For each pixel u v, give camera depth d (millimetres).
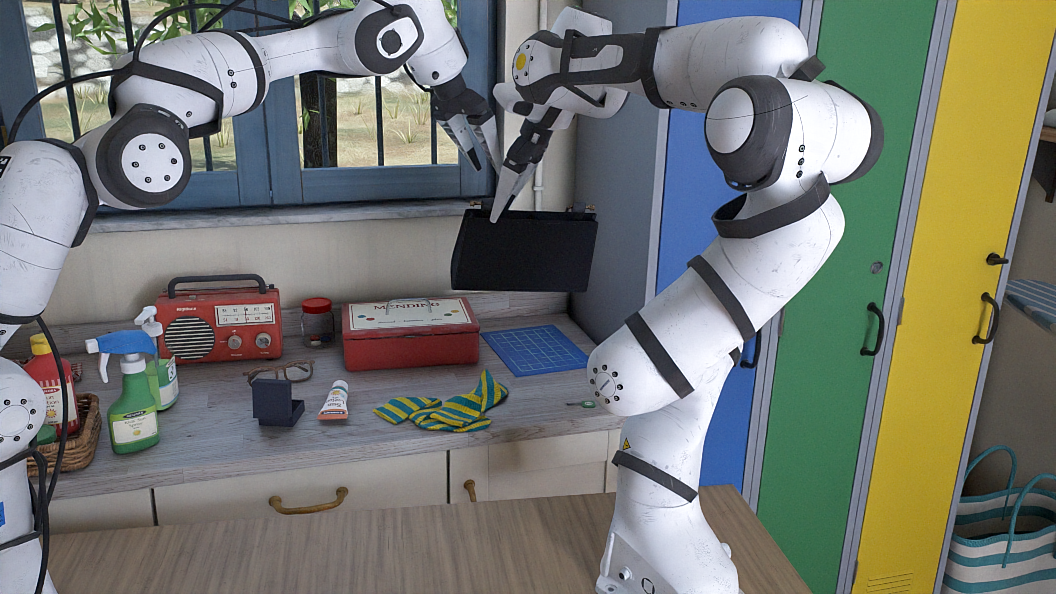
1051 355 2305
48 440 1350
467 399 1533
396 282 1931
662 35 1057
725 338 1007
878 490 1965
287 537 1293
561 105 1231
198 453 1402
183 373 1689
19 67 1632
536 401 1600
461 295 1971
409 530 1314
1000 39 1661
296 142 1811
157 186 1008
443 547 1276
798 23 1540
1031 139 1759
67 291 1746
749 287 955
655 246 1602
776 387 1789
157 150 1000
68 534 1294
